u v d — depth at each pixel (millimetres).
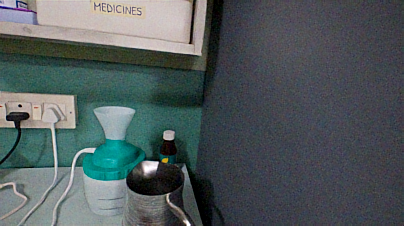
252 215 252
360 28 125
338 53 141
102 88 475
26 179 420
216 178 398
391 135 106
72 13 279
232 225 312
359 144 124
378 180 112
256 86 256
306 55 172
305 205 166
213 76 446
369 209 115
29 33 263
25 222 315
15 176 425
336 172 139
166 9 311
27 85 429
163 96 523
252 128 262
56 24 278
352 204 126
